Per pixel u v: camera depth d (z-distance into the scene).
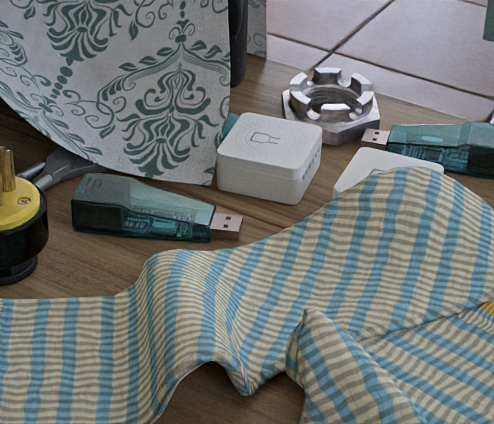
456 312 0.511
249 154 0.579
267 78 0.677
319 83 0.650
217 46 0.603
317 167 0.605
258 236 0.562
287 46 2.345
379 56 2.323
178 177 0.584
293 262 0.538
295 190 0.578
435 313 0.508
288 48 2.338
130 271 0.539
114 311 0.509
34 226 0.515
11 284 0.530
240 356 0.485
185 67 0.612
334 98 0.653
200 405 0.475
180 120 0.602
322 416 0.442
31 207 0.516
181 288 0.484
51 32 0.638
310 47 2.344
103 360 0.485
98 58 0.633
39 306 0.511
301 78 0.641
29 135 0.626
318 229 0.548
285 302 0.516
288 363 0.474
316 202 0.585
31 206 0.517
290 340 0.470
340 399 0.436
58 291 0.527
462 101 2.199
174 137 0.597
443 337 0.501
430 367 0.487
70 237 0.558
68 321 0.503
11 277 0.526
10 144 0.618
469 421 0.463
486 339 0.501
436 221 0.540
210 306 0.479
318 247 0.543
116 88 0.622
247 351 0.491
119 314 0.507
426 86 2.238
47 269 0.539
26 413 0.461
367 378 0.433
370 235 0.540
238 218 0.562
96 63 0.632
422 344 0.497
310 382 0.439
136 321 0.498
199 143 0.593
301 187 0.581
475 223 0.547
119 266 0.542
